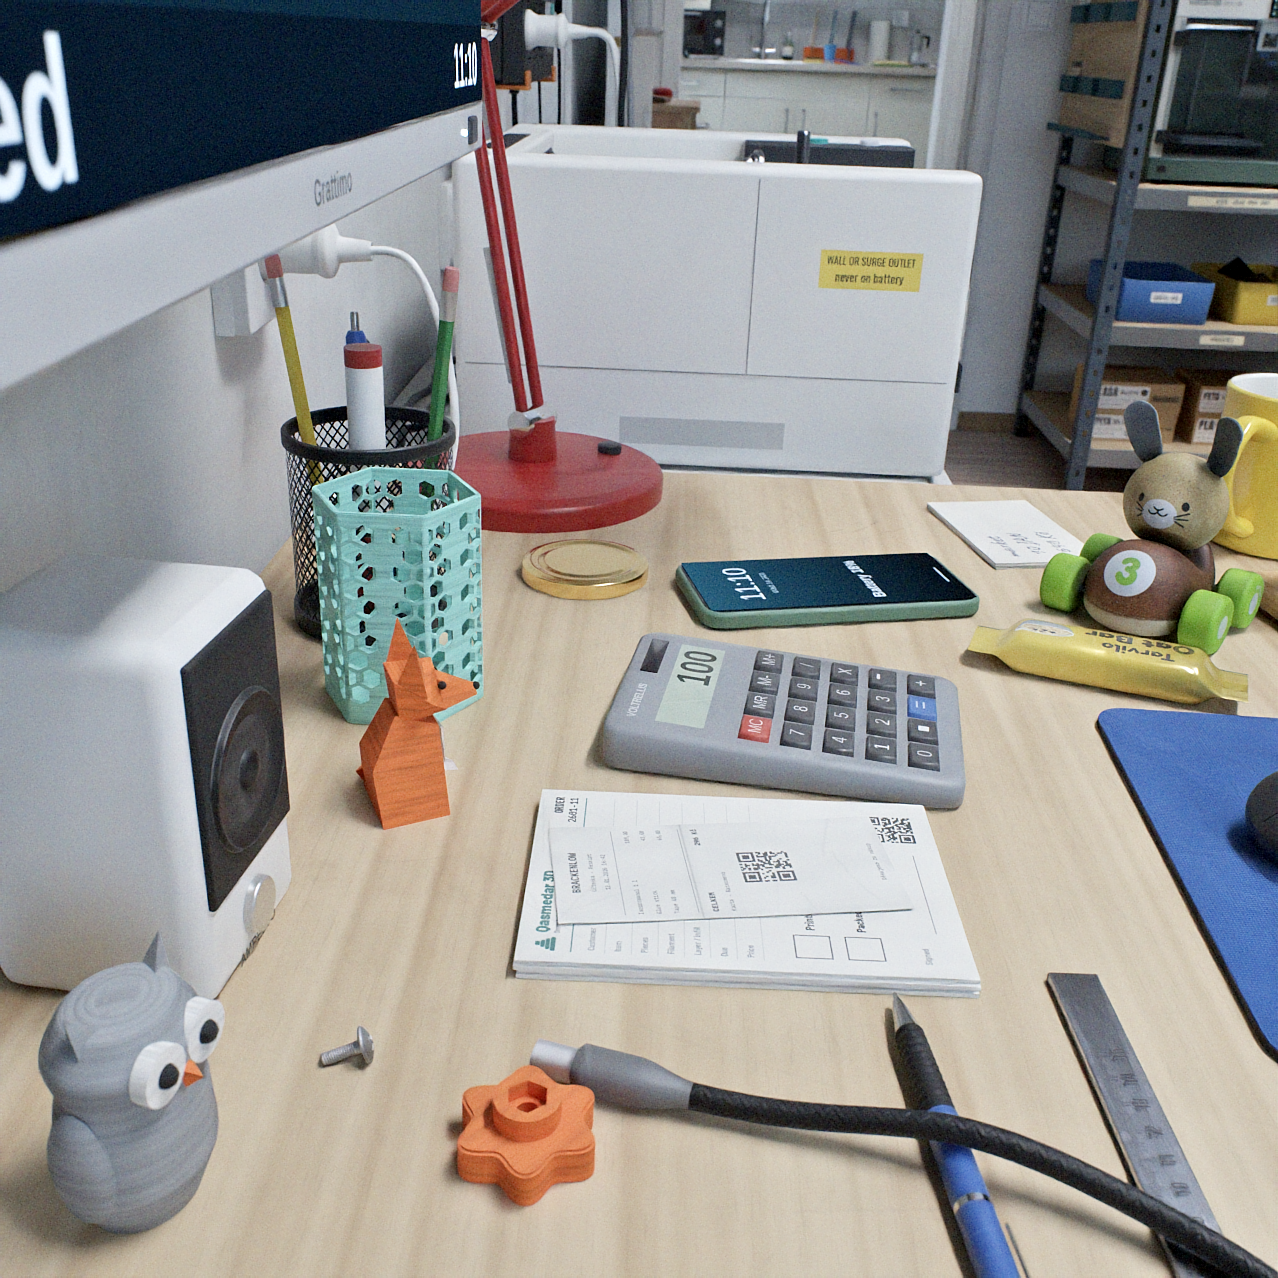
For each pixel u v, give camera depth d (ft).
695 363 3.084
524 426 2.714
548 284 3.023
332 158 1.132
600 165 2.914
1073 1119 1.210
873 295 3.003
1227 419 2.117
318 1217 1.081
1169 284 10.191
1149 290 10.222
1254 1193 1.138
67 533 1.762
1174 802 1.705
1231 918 1.479
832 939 1.404
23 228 0.601
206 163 0.826
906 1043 1.255
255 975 1.352
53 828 1.217
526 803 1.672
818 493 2.865
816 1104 1.164
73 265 0.660
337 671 1.856
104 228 0.693
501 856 1.563
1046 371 12.372
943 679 1.949
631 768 1.744
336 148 1.143
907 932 1.419
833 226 2.945
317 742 1.795
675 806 1.636
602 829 1.577
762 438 3.151
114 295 0.709
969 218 2.926
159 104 0.748
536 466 2.734
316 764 1.741
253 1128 1.165
